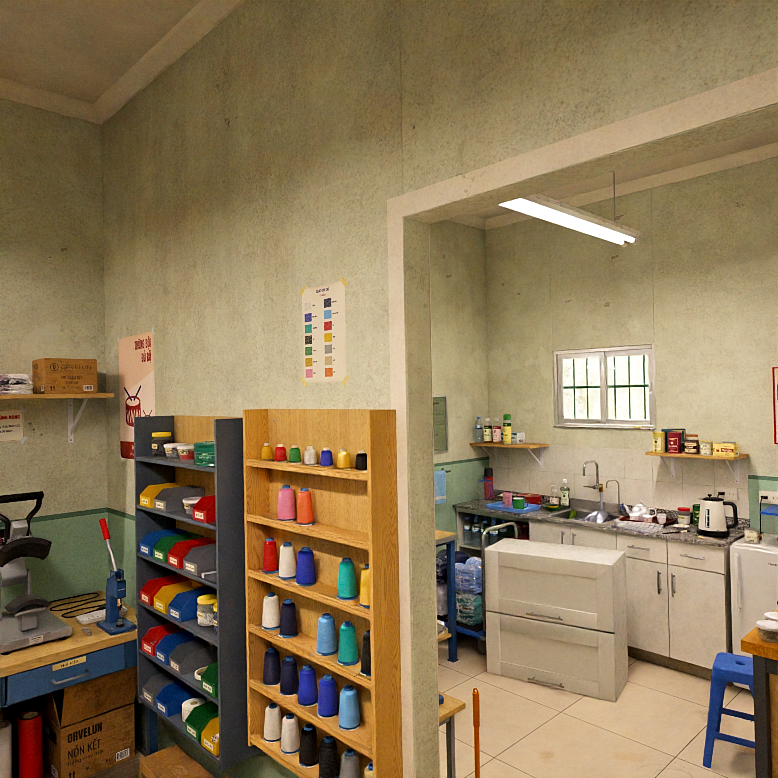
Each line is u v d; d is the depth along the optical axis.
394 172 1.704
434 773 1.721
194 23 2.436
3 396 2.620
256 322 2.200
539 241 5.046
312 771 1.873
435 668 1.732
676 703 3.490
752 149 3.894
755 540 3.607
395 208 1.697
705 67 1.134
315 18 1.947
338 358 1.878
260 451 2.112
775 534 3.869
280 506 1.975
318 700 1.843
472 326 5.297
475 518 5.238
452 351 5.112
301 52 2.000
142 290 2.884
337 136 1.875
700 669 3.794
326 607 1.916
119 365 3.081
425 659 1.705
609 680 3.520
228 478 2.088
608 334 4.634
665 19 1.184
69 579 3.082
